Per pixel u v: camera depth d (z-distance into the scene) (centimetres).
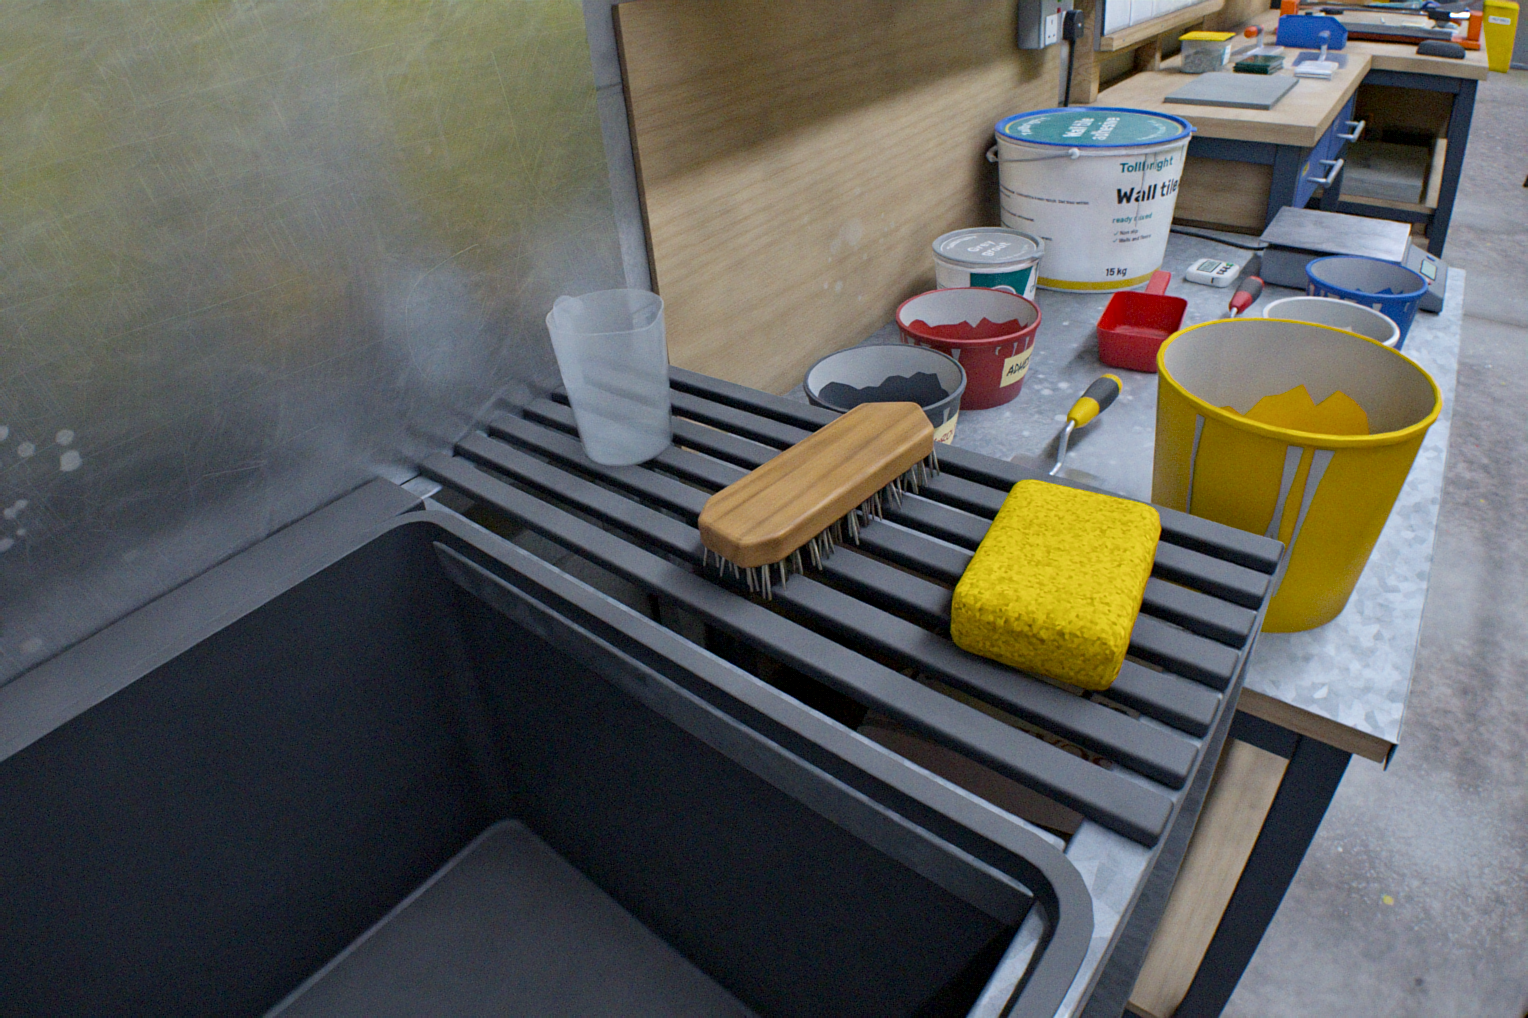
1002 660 45.6
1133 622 44.4
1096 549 46.7
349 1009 63.1
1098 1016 82.4
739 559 51.3
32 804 47.9
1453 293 119.1
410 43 62.9
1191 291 128.9
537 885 71.7
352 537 63.1
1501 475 187.4
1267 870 70.9
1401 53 195.8
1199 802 62.7
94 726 50.2
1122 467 91.2
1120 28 159.7
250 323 59.6
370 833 67.5
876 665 47.3
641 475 67.2
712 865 55.5
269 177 57.9
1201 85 164.4
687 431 72.4
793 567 54.5
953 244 125.9
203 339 57.4
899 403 62.7
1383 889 111.1
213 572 61.1
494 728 72.3
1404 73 193.5
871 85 111.1
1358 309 94.2
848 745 42.1
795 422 73.0
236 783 58.1
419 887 72.1
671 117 86.1
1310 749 63.4
